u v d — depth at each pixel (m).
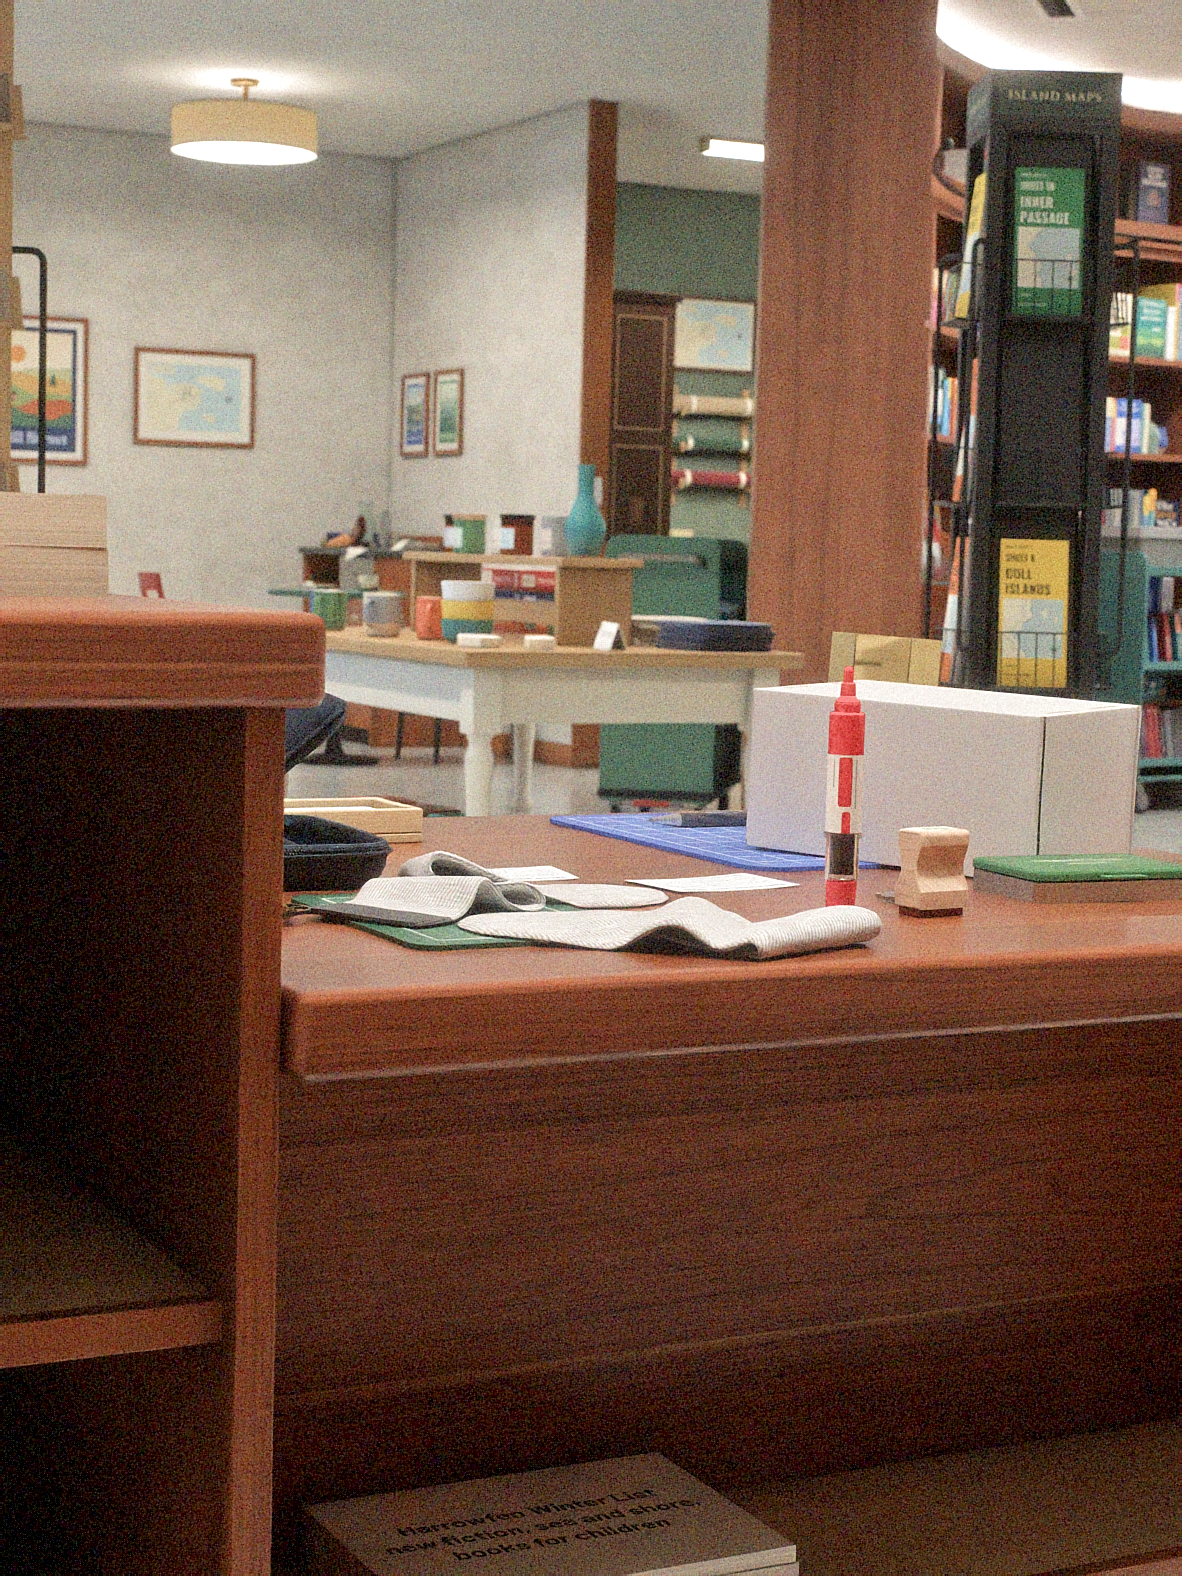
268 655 1.077
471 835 1.714
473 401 12.152
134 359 12.386
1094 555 4.130
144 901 1.223
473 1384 1.399
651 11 9.213
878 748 1.590
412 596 6.276
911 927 1.345
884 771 1.589
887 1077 1.504
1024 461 4.118
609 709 5.447
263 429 12.723
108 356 12.337
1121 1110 1.586
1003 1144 1.547
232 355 12.593
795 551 8.104
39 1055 1.392
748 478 13.875
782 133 7.984
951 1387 1.546
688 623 5.517
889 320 8.055
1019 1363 1.568
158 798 1.202
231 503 12.683
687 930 1.224
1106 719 1.599
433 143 12.387
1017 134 4.099
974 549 4.121
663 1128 1.438
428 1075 1.369
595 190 11.082
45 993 1.379
